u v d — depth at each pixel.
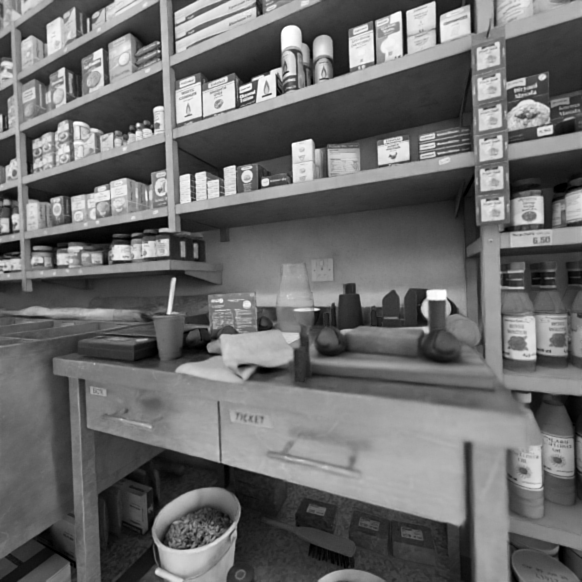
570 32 0.623
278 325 1.081
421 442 0.397
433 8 0.718
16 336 0.880
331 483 0.449
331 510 0.976
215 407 0.535
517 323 0.650
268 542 0.916
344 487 0.441
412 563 0.833
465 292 0.939
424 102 0.854
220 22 0.943
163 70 1.025
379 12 0.837
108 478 0.822
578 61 0.709
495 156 0.626
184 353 0.681
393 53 0.736
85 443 0.695
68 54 1.251
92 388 0.674
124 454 0.864
